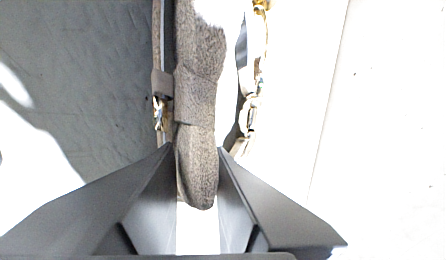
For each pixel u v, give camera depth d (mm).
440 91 73
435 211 93
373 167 113
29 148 78
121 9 62
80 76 69
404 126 90
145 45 70
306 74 103
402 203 107
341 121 118
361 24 86
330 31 92
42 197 92
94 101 76
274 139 123
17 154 77
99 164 92
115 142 89
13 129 72
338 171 138
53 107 72
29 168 82
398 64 81
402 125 90
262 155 128
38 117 72
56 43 62
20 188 86
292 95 108
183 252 167
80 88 72
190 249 168
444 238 95
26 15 56
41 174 86
